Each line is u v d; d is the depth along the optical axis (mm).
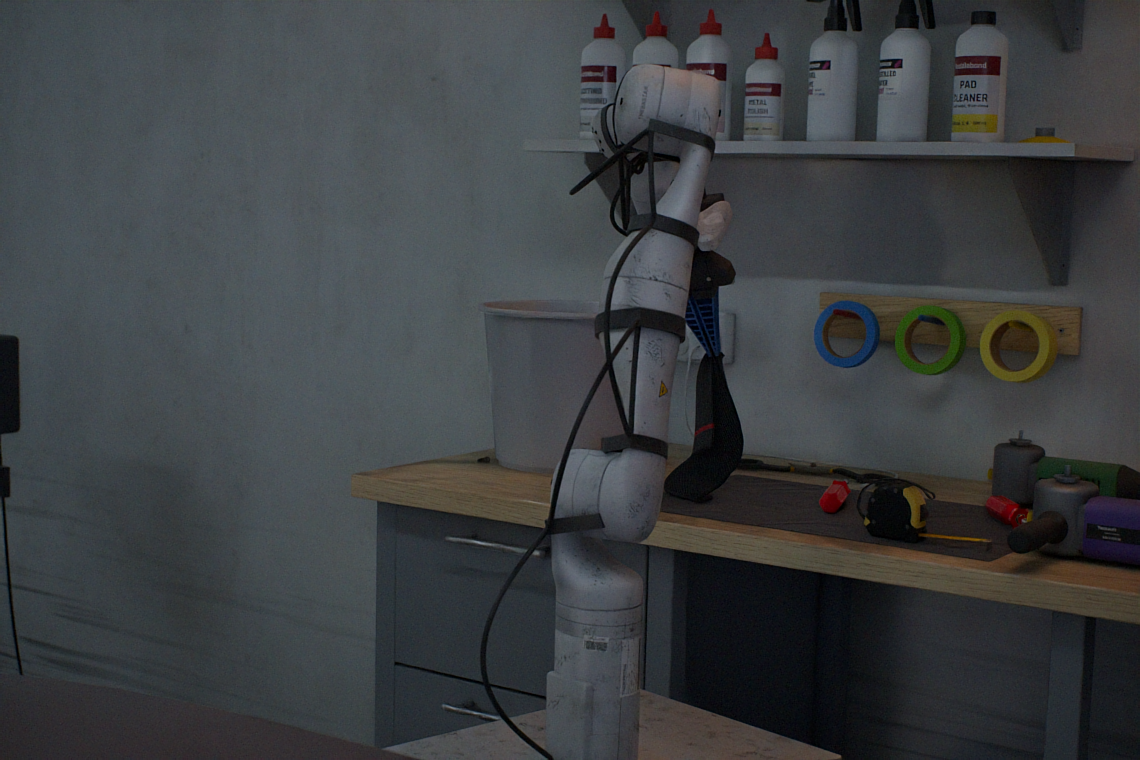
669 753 1874
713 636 2468
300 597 3504
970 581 2010
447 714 2535
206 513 3641
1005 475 2403
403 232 3265
